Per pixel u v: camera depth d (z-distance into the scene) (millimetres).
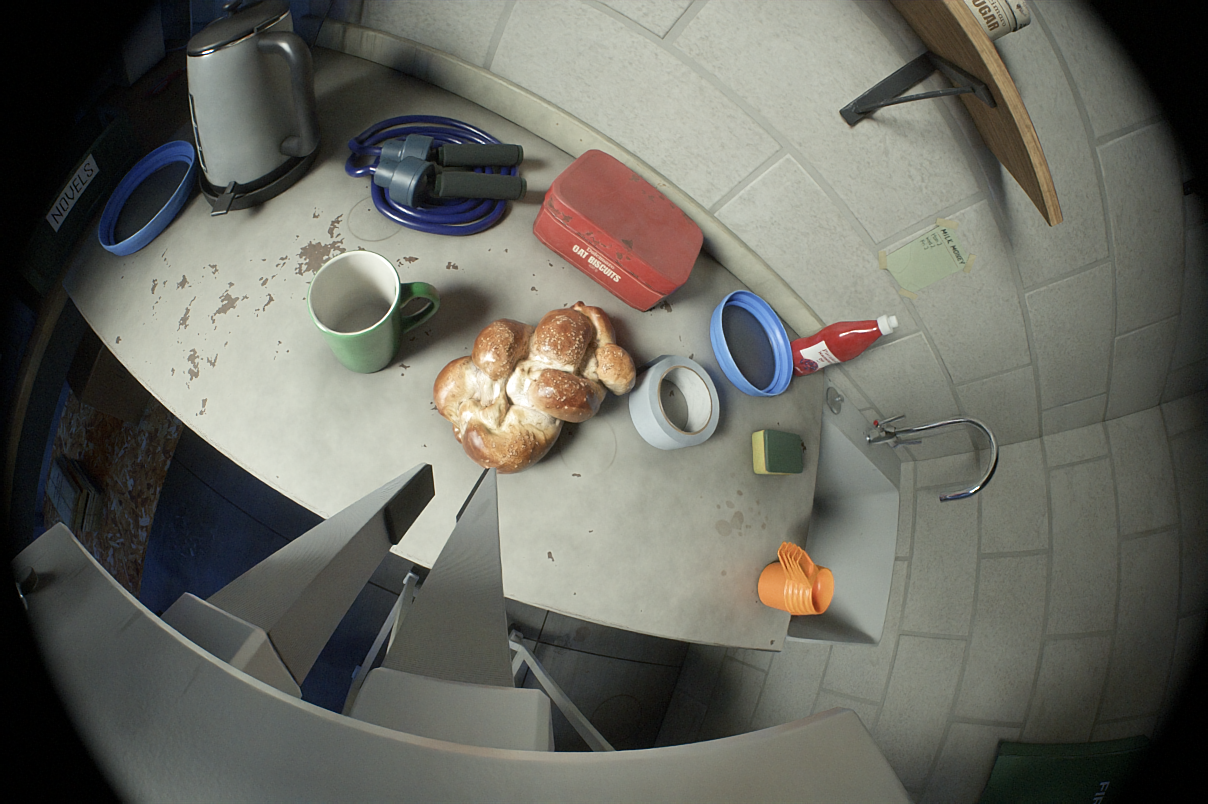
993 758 307
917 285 483
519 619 1131
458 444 338
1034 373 468
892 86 241
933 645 649
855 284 552
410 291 259
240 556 699
